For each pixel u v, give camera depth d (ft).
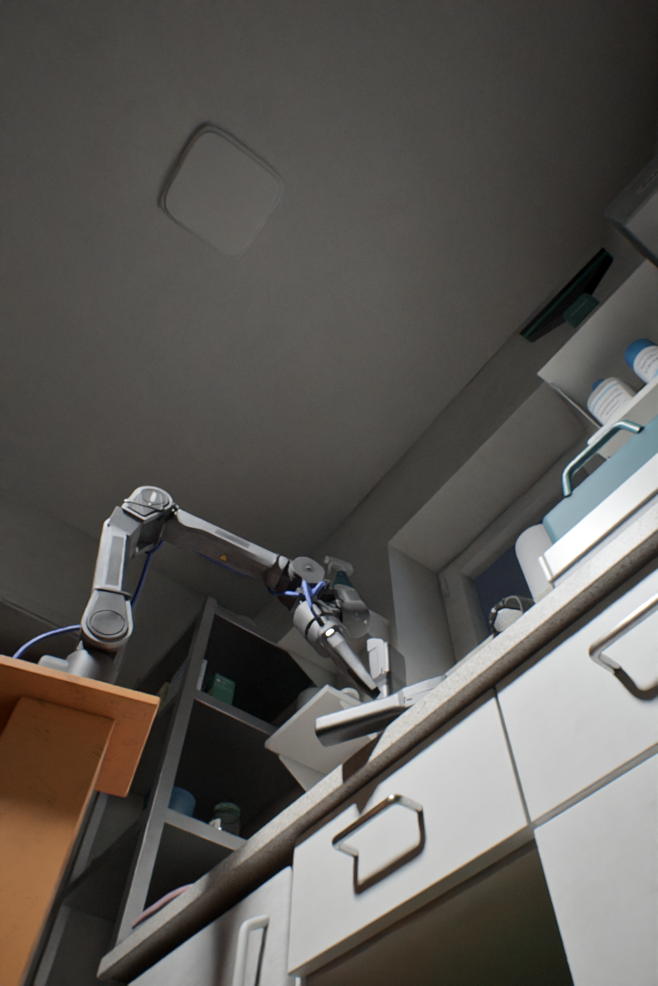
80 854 5.026
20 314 6.872
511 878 1.719
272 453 7.683
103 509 8.156
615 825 1.422
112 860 4.360
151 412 7.440
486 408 6.442
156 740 5.257
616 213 4.613
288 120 5.870
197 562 8.560
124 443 7.658
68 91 5.787
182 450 7.689
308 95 5.763
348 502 8.016
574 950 1.348
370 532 7.228
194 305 6.784
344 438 7.557
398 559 6.591
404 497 6.962
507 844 1.663
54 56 5.649
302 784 4.863
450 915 1.829
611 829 1.425
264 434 7.554
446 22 5.454
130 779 2.370
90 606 2.605
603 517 1.996
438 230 6.337
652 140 5.874
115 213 6.323
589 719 1.636
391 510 7.068
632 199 4.522
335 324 6.856
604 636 1.595
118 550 3.015
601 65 5.584
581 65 5.588
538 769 1.687
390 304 6.731
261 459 7.728
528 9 5.391
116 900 4.642
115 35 5.559
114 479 7.921
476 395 6.808
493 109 5.782
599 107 5.750
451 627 6.160
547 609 1.910
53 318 6.888
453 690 2.077
